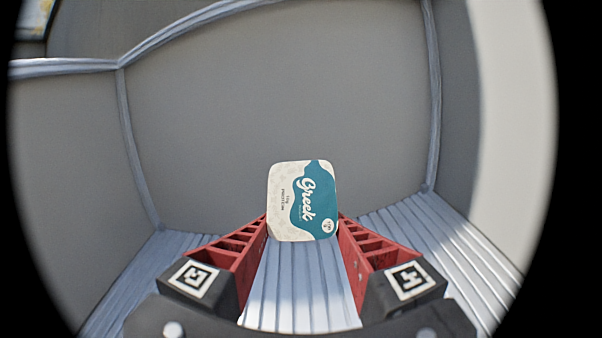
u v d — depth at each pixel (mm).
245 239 100
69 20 441
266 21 398
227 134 445
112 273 218
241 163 456
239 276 63
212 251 75
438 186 396
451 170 335
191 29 400
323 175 144
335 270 332
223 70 420
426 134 425
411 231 331
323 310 233
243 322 227
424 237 289
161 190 490
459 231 226
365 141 435
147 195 487
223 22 401
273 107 430
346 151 441
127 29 463
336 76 413
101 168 308
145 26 461
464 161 279
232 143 449
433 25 343
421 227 323
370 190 458
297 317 230
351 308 218
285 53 409
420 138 428
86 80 266
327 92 420
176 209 498
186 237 492
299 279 322
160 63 421
